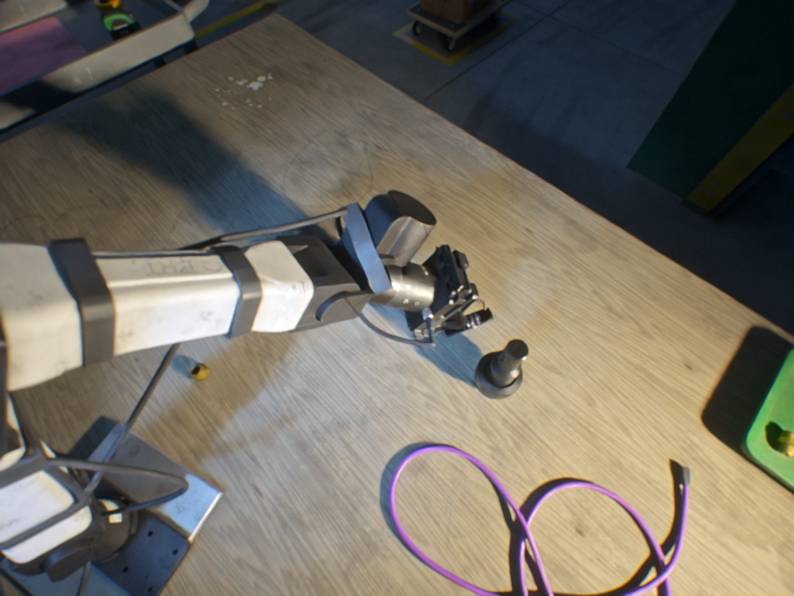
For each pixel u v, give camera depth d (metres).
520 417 0.553
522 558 0.468
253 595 0.459
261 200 0.749
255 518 0.496
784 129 1.337
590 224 0.716
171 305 0.239
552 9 2.561
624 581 0.463
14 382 0.197
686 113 1.554
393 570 0.469
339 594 0.458
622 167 1.877
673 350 0.599
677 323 0.621
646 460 0.525
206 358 0.598
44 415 0.559
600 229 0.711
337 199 0.749
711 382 0.575
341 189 0.761
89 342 0.213
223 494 0.509
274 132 0.840
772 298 1.535
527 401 0.564
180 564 0.473
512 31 2.441
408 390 0.573
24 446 0.253
